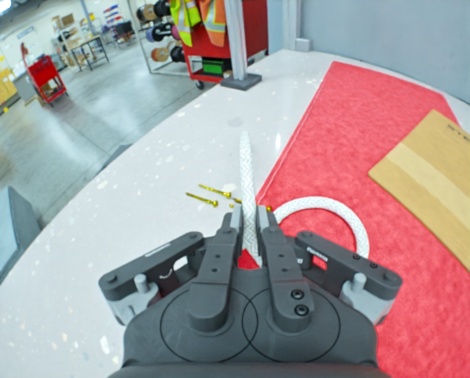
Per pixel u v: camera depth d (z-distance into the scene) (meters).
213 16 1.287
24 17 4.011
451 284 0.108
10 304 0.118
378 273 0.067
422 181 0.175
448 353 0.073
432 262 0.125
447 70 0.298
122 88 2.805
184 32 1.557
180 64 3.142
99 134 1.951
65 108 2.823
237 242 0.110
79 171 1.582
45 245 0.171
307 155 0.218
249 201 0.142
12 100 5.413
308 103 0.297
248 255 0.154
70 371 0.090
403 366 0.081
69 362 0.095
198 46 1.786
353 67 0.392
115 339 0.115
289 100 0.305
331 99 0.295
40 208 1.333
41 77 2.592
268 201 0.184
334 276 0.082
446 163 0.187
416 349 0.086
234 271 0.079
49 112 2.945
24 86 3.868
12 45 4.237
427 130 0.230
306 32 0.463
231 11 0.254
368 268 0.071
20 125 3.024
